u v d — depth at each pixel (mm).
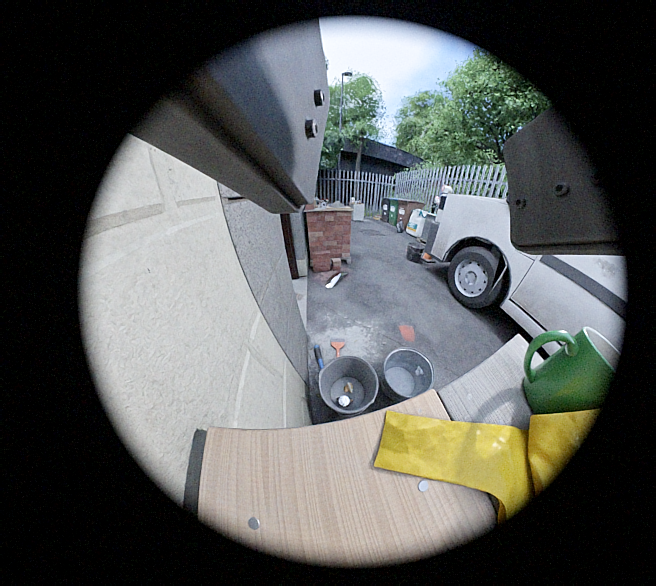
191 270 107
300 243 1421
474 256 1112
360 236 3232
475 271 1142
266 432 76
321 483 53
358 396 683
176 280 86
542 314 553
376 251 2460
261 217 317
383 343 966
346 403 601
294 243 1403
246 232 240
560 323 429
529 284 642
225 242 174
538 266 565
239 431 71
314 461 65
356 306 1296
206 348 117
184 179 78
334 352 913
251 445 65
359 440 80
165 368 60
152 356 52
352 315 1202
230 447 59
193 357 95
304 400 540
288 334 507
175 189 71
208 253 136
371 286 1565
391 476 57
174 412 53
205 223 125
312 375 772
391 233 3737
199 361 101
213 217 139
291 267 1514
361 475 59
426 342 989
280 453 66
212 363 120
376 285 1585
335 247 1807
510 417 73
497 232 831
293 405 371
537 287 585
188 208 96
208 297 134
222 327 155
